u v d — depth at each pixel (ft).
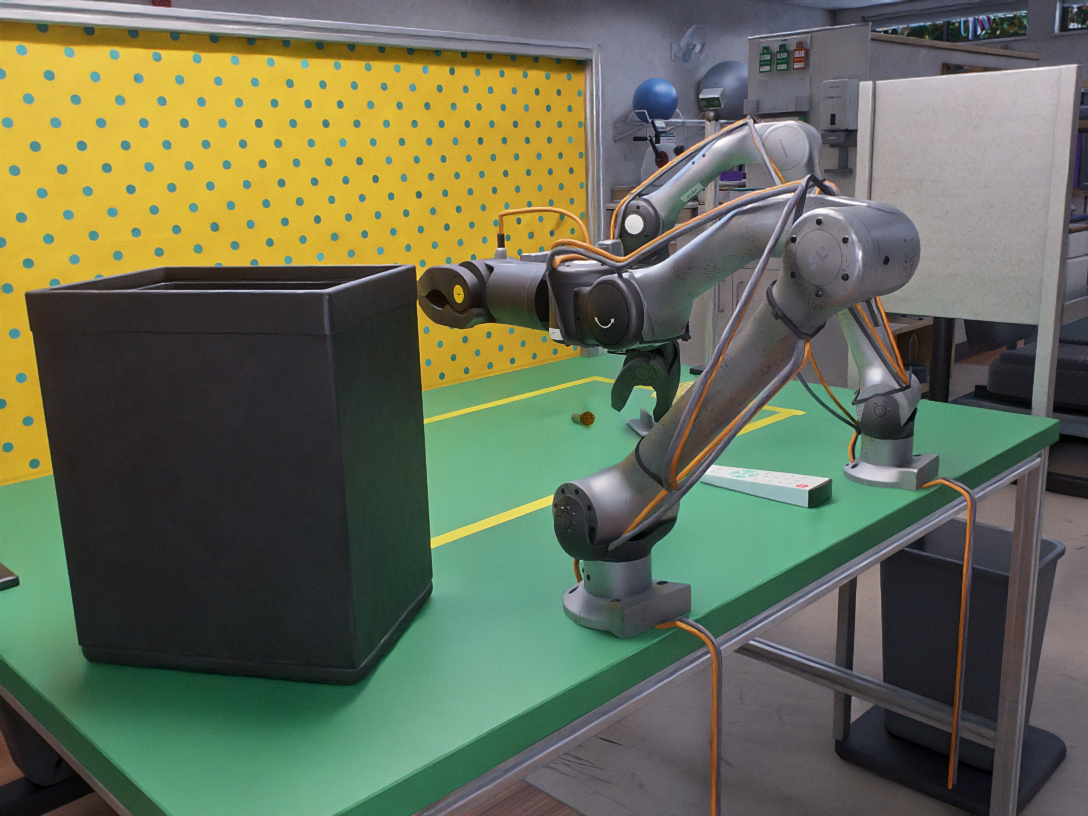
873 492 4.221
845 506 4.065
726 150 4.389
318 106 5.549
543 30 30.615
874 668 7.842
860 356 4.300
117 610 2.875
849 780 6.457
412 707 2.661
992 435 4.999
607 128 33.234
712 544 3.711
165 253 5.065
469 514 4.107
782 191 2.422
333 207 5.709
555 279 3.021
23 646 3.074
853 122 13.850
